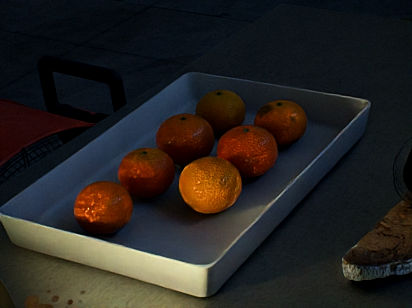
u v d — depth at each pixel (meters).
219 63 1.369
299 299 0.891
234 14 4.070
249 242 0.935
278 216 0.982
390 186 1.048
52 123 1.588
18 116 1.615
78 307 0.908
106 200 0.977
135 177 1.032
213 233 0.991
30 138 1.513
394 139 1.137
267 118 1.112
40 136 1.519
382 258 0.908
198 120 1.100
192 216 1.022
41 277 0.954
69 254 0.962
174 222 1.015
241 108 1.155
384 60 1.331
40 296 0.927
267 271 0.932
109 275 0.947
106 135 1.123
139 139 1.172
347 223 0.993
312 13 1.504
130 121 1.157
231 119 1.146
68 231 0.945
